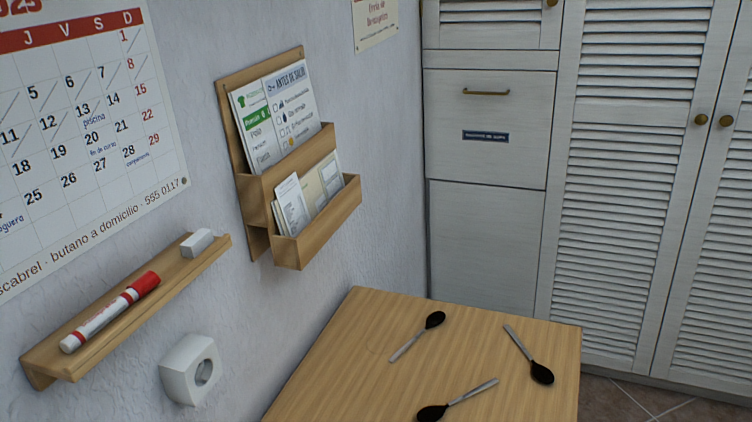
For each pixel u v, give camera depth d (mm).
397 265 1667
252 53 823
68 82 536
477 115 1651
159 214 678
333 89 1100
